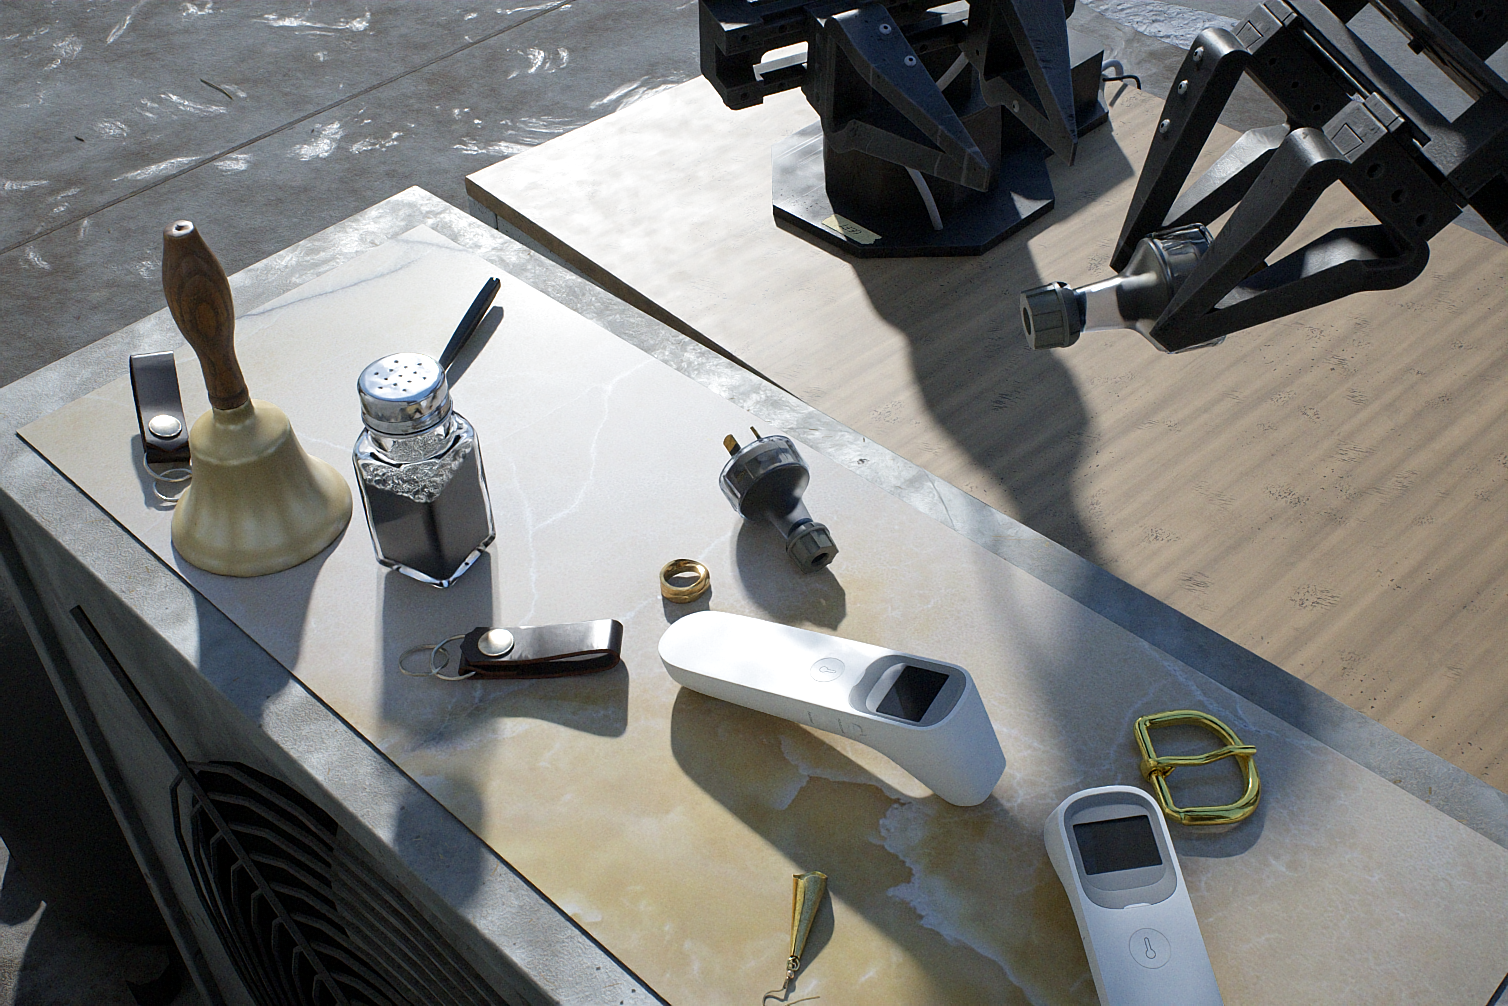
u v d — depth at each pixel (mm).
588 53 2713
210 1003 1153
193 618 699
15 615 1038
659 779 625
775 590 702
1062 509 914
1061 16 567
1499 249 1102
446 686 664
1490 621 841
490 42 2753
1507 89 393
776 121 1258
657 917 579
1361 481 926
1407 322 1041
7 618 1038
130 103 2617
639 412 797
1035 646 673
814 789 620
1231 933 568
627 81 2635
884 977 558
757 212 1159
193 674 680
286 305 874
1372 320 1043
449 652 678
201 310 649
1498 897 577
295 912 784
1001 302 1068
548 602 699
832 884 587
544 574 712
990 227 1120
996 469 941
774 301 1075
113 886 1167
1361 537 891
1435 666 819
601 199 1177
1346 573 870
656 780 625
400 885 939
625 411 798
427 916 927
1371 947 563
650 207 1167
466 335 835
